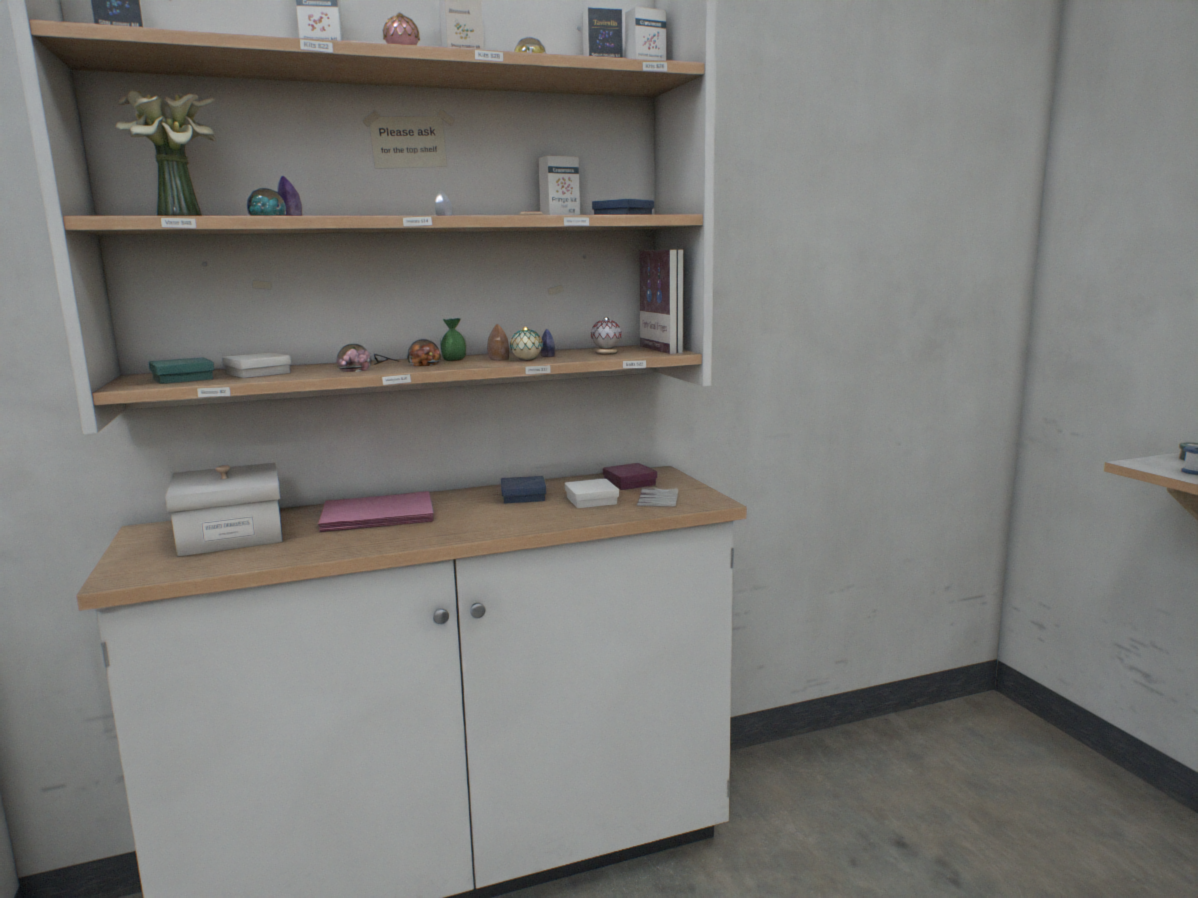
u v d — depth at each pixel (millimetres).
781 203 2078
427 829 1688
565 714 1739
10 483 1649
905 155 2167
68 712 1774
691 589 1777
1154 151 2033
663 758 1846
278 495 1571
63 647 1744
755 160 2030
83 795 1820
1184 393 2019
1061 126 2264
